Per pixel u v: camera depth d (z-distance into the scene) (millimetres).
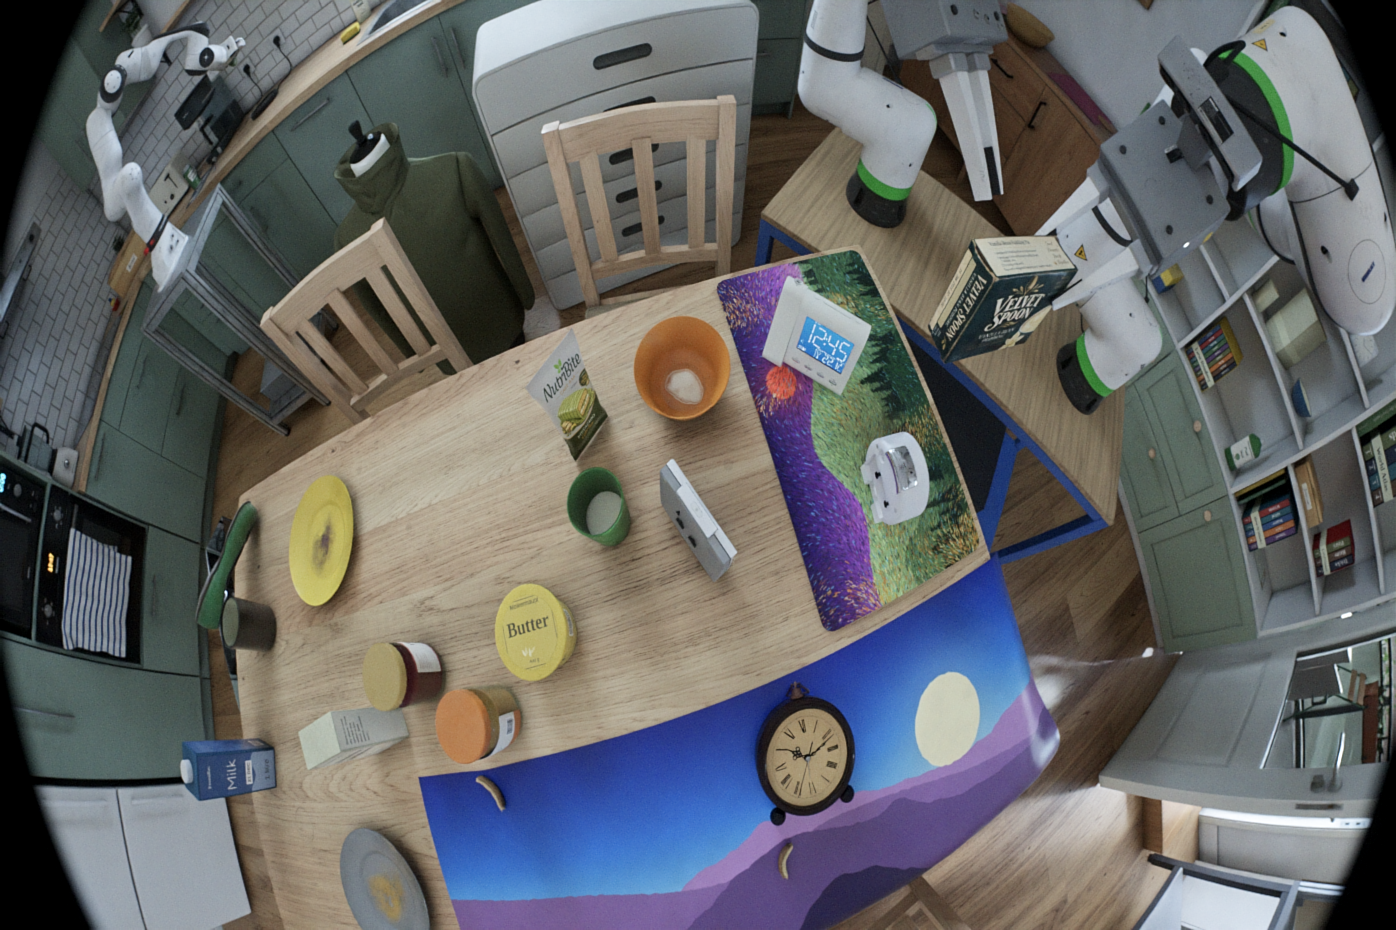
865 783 460
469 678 491
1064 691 1129
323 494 546
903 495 479
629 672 505
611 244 914
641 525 562
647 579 541
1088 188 209
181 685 770
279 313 565
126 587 548
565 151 704
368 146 667
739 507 571
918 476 479
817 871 424
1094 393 661
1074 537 756
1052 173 1237
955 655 508
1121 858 860
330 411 1428
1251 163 71
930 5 169
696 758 473
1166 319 936
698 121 710
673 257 977
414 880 373
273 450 1366
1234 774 419
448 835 418
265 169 955
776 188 1783
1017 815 1004
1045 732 469
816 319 537
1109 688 1112
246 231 904
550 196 1120
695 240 949
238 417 1420
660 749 475
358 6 947
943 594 534
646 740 478
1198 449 870
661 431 602
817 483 578
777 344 587
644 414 609
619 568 544
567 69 828
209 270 868
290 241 1281
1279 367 484
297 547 513
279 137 911
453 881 395
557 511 565
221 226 948
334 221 1379
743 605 533
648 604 531
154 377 843
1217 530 797
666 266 1595
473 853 414
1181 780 615
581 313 1555
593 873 420
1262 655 585
